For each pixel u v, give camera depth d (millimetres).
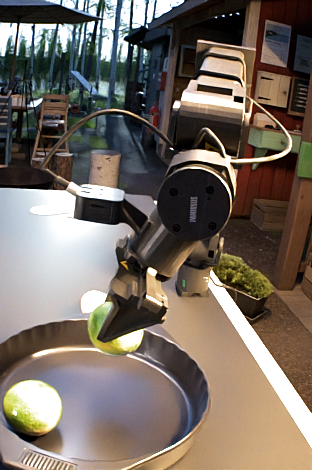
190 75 6618
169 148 426
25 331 563
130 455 432
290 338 2272
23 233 1014
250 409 533
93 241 1023
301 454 455
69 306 731
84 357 594
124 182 5111
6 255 886
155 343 599
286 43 3739
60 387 525
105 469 361
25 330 563
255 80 3826
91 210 430
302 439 480
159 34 7680
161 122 6774
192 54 6766
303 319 2477
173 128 422
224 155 370
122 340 471
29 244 957
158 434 469
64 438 442
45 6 5883
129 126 10781
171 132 423
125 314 448
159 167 6206
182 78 6894
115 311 433
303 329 2378
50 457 365
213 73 476
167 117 6730
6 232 1006
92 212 431
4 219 1087
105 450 435
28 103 5554
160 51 8017
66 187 437
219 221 366
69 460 364
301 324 2439
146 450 443
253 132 3891
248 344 690
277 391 577
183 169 361
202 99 407
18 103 5262
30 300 730
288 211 2737
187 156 376
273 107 3949
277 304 2643
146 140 7885
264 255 3418
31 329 569
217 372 606
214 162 367
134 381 559
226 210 363
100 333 459
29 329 566
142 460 378
